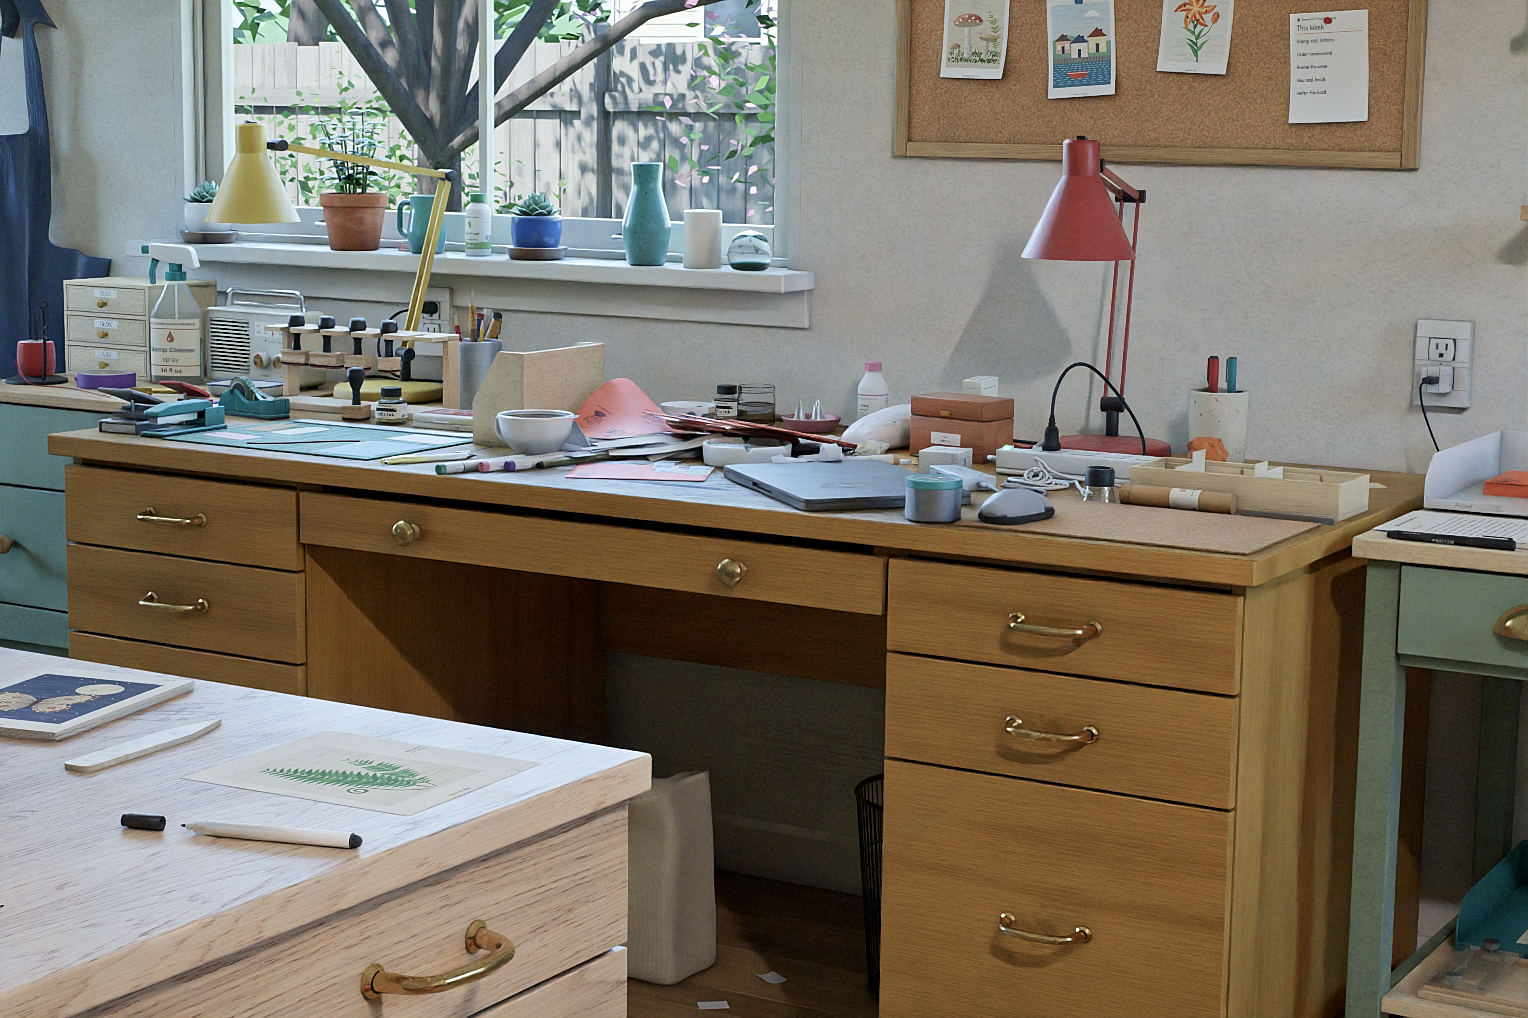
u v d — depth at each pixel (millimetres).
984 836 3078
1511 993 3087
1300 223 3647
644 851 3716
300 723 1835
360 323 4067
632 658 4323
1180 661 2922
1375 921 3084
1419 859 3576
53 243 4888
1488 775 3530
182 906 1416
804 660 4034
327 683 3654
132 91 4740
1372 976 3094
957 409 3607
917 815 3121
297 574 3581
